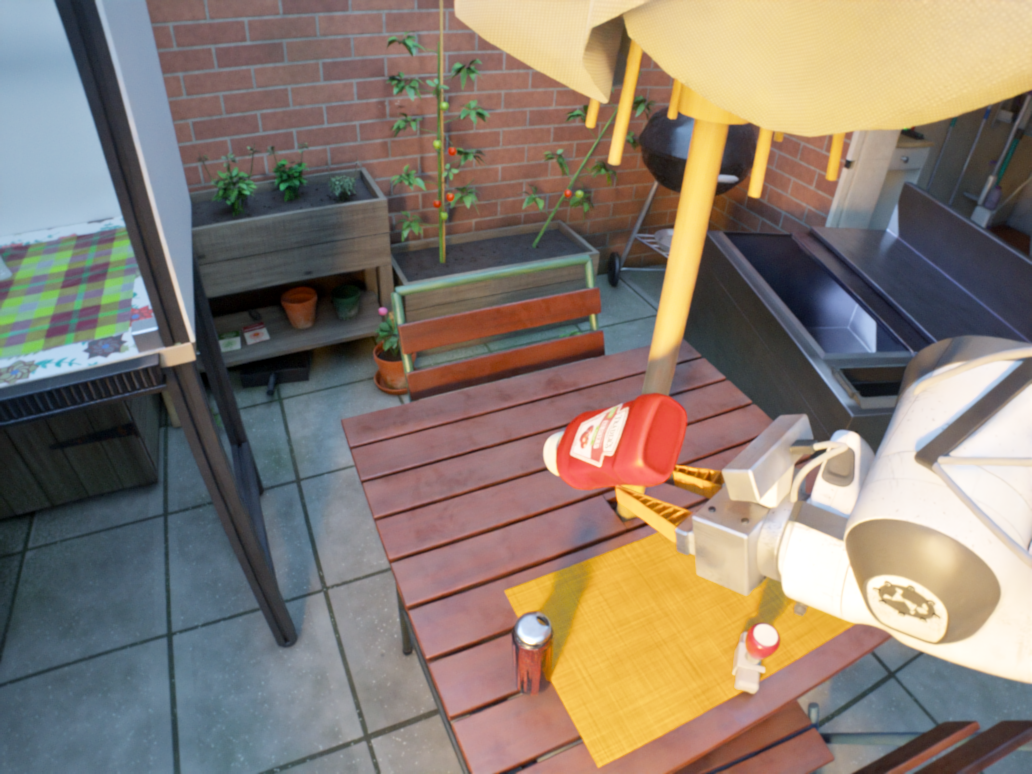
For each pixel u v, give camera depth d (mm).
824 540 403
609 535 861
